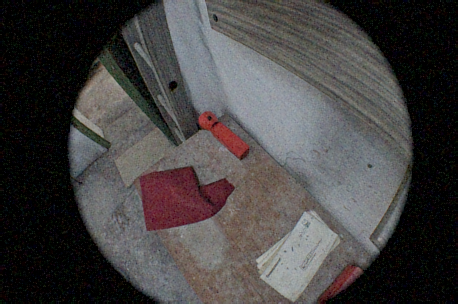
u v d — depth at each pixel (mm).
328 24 110
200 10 267
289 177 437
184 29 378
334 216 376
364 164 198
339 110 182
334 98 156
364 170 205
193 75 590
